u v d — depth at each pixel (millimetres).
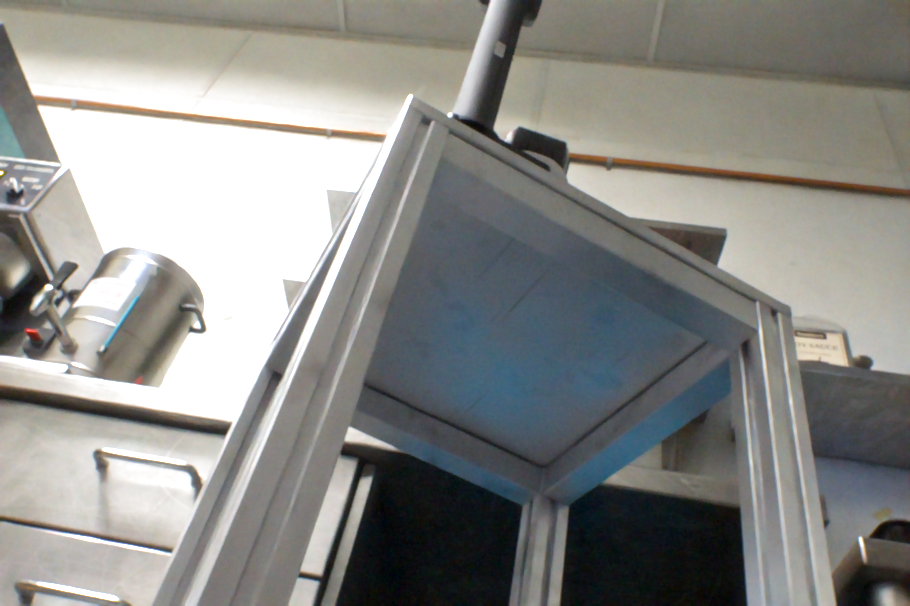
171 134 2732
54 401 1174
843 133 2735
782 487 567
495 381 847
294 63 3080
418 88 2948
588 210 661
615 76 3007
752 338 677
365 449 1105
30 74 3024
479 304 769
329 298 476
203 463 1103
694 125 2772
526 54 3122
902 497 1740
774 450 588
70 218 1847
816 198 2482
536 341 791
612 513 1099
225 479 753
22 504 1059
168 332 1636
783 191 2507
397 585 1394
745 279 2225
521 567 876
